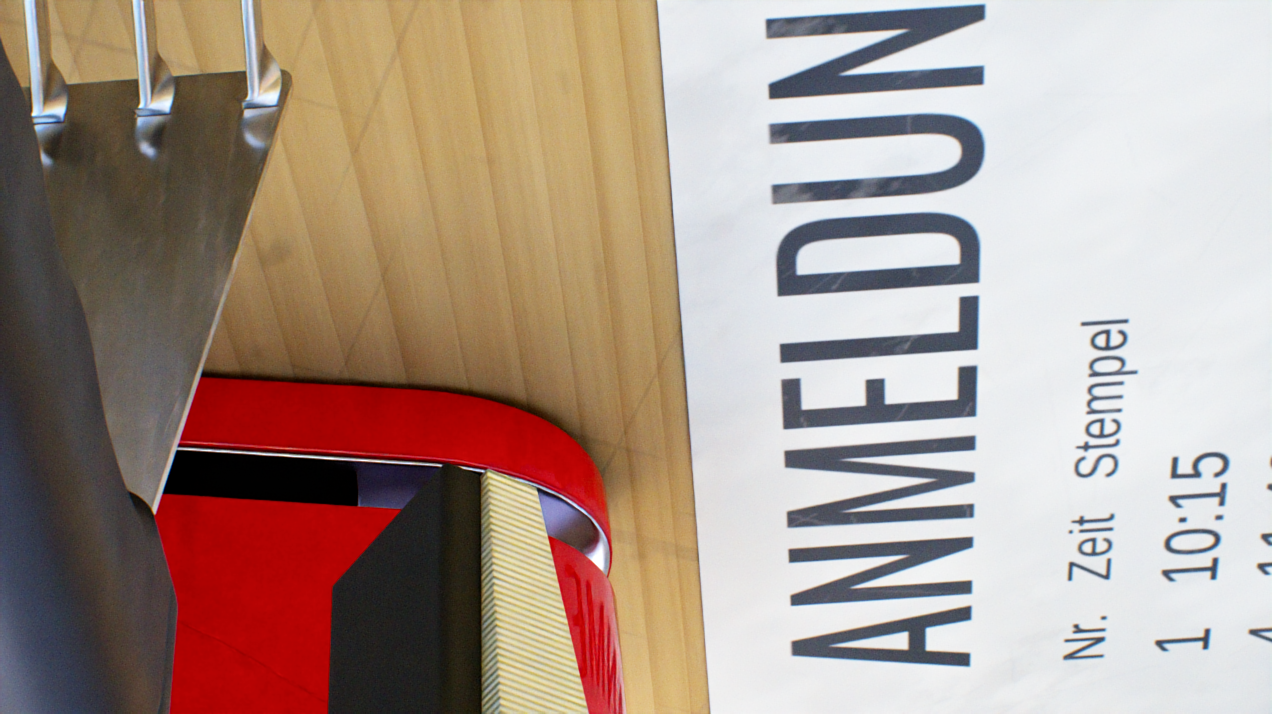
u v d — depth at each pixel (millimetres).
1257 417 422
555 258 398
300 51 371
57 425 252
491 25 370
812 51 373
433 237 394
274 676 378
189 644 380
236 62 372
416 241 395
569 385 415
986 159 387
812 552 440
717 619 450
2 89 237
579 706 134
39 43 339
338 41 370
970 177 389
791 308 404
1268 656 460
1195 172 389
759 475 427
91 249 329
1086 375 415
